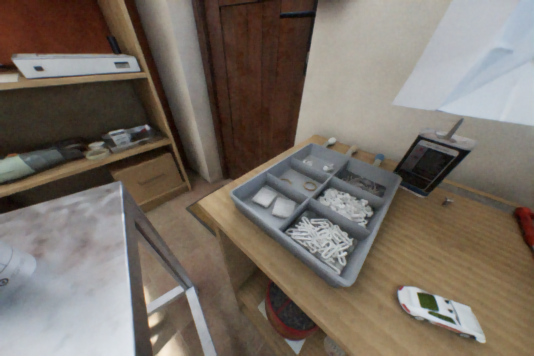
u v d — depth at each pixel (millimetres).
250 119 998
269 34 681
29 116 852
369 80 398
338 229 238
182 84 1004
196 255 1001
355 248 228
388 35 343
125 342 177
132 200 404
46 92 856
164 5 773
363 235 227
